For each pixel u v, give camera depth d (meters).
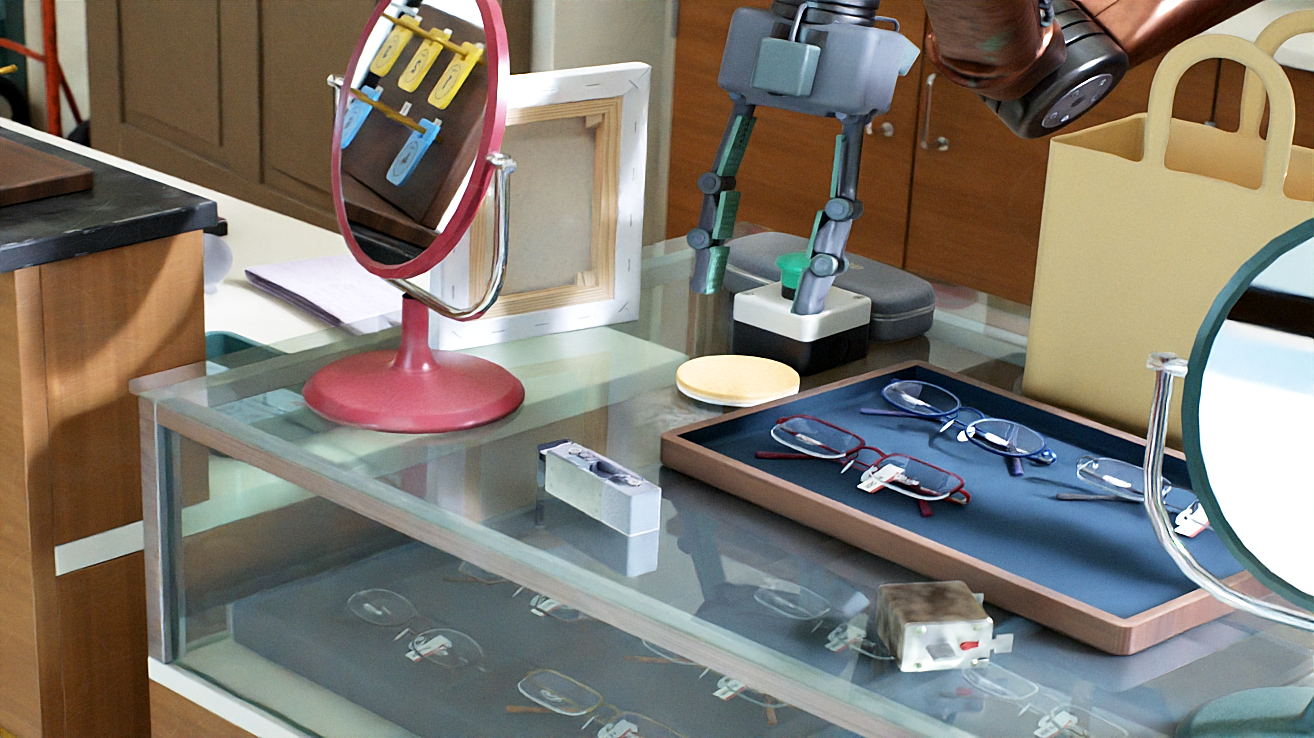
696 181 3.529
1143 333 1.634
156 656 1.753
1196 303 1.603
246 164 4.275
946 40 1.787
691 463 1.553
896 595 1.353
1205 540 1.484
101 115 4.619
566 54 3.772
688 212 3.555
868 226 3.343
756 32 1.639
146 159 4.531
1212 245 1.583
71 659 1.782
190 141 4.417
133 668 1.824
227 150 4.329
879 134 3.265
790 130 3.389
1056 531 1.489
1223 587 1.254
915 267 3.309
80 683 1.795
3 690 1.805
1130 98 3.019
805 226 3.417
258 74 4.183
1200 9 1.962
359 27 3.931
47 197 1.725
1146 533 1.491
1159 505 1.260
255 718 1.692
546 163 1.750
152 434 1.683
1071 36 1.906
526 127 1.731
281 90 4.143
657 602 1.419
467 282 1.733
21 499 1.717
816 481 1.545
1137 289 1.628
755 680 1.360
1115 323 1.646
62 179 1.728
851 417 1.644
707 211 1.682
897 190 3.294
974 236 3.231
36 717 1.784
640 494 1.469
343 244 2.373
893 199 3.303
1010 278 3.210
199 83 4.336
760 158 3.438
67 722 1.798
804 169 3.391
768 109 3.405
